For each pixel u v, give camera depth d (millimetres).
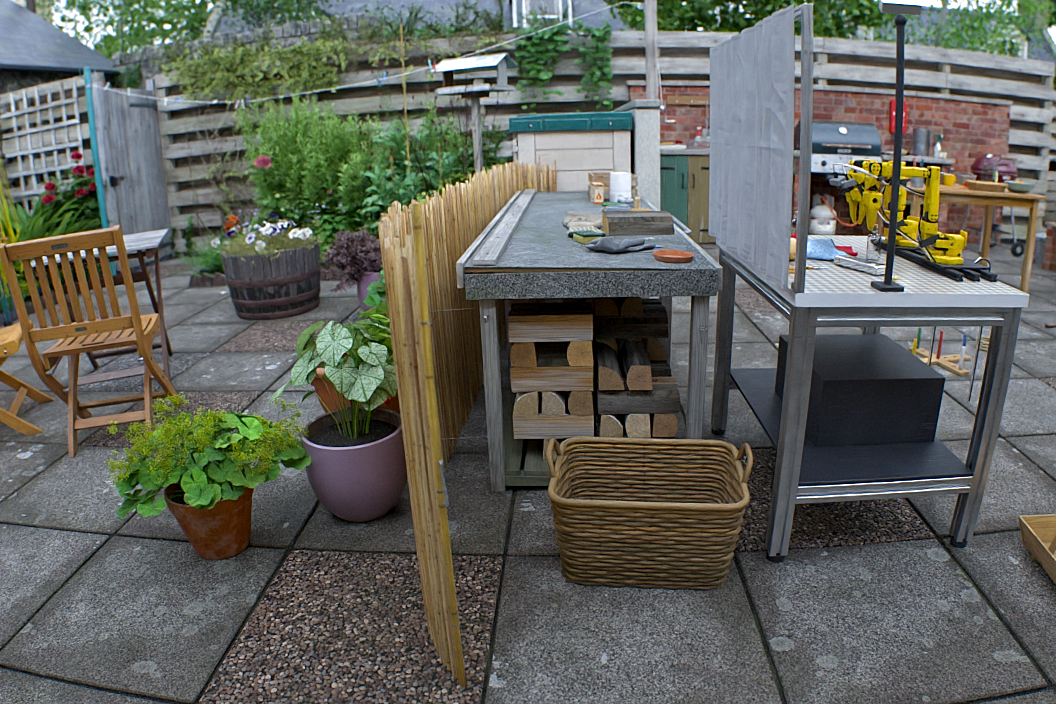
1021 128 6196
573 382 2025
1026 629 1298
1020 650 1239
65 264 2113
